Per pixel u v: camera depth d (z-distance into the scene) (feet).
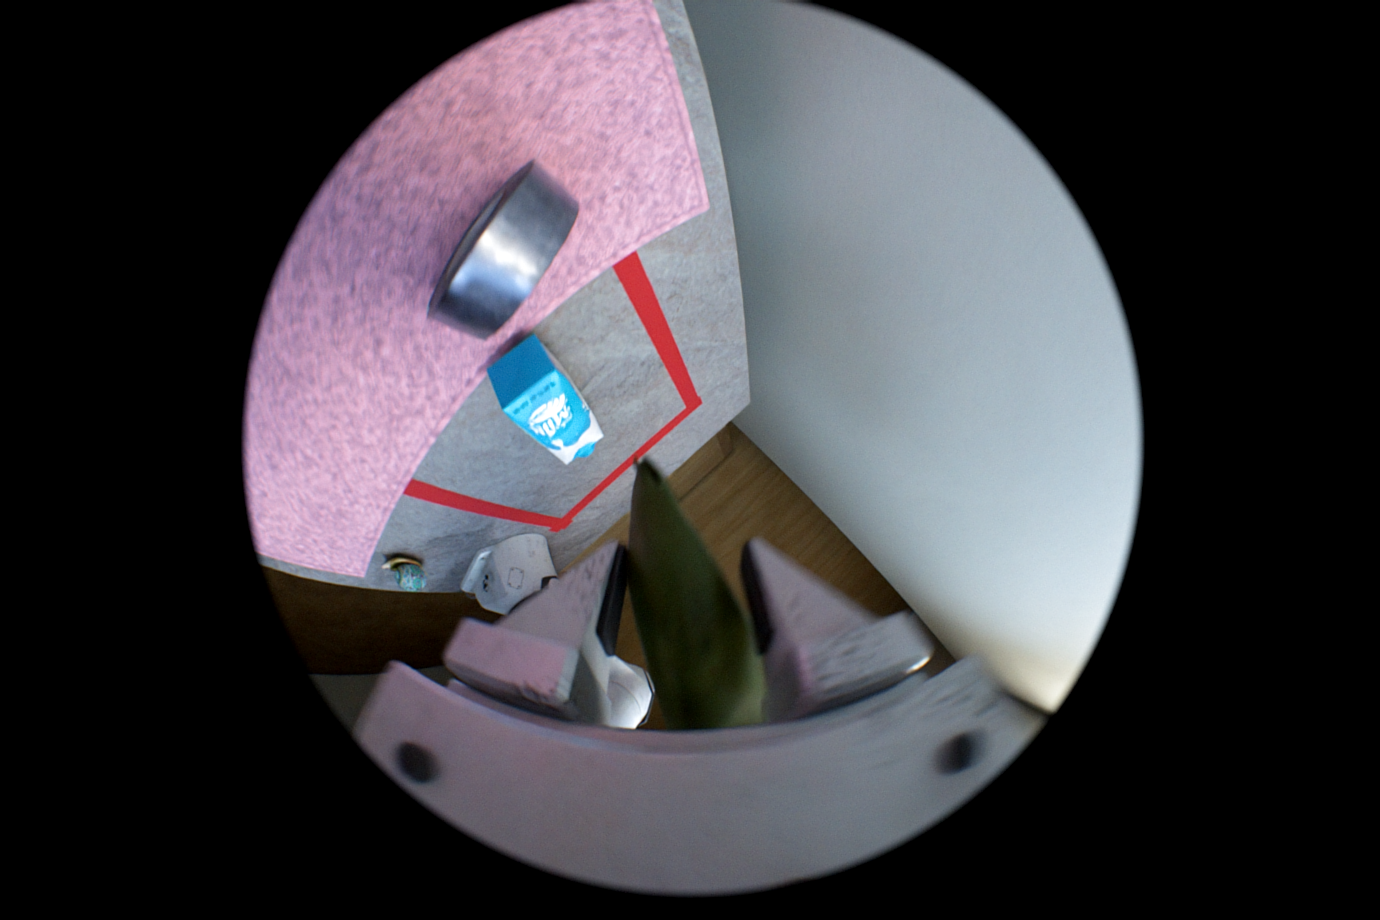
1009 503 0.749
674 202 0.689
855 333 1.145
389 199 0.184
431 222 0.307
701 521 7.408
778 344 1.816
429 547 0.902
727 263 1.051
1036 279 0.259
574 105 0.292
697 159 0.594
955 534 1.288
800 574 0.197
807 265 1.067
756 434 3.959
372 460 0.502
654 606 0.198
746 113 0.554
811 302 1.244
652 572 0.212
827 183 0.641
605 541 6.297
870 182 0.517
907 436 1.281
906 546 2.074
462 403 0.690
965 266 0.465
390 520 0.660
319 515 0.343
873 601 5.572
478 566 1.226
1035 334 0.355
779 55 0.248
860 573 5.937
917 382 0.991
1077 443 0.308
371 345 0.358
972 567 1.230
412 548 0.816
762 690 0.173
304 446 0.251
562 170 0.428
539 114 0.268
